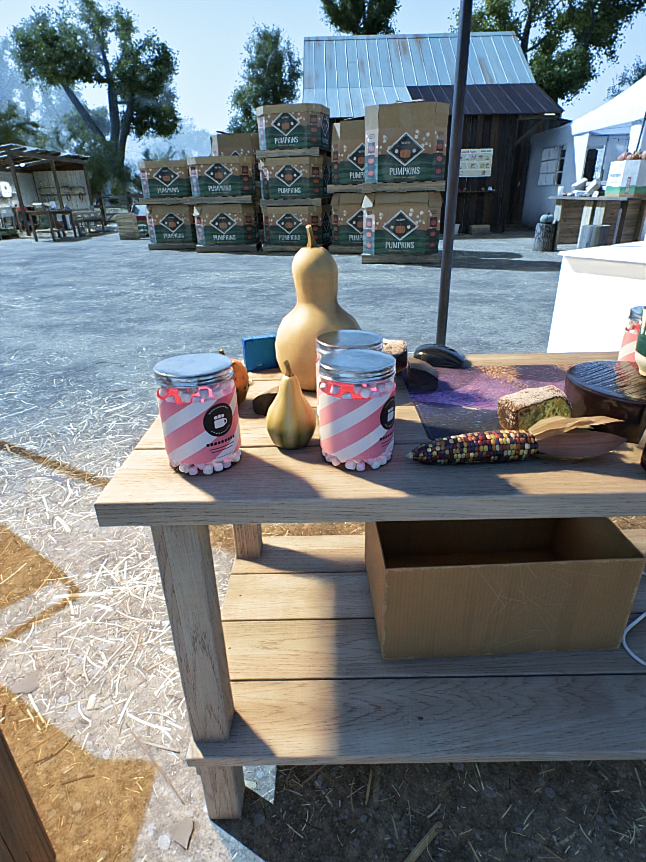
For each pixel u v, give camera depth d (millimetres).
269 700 895
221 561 1577
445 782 973
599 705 873
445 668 947
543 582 900
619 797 942
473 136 12415
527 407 705
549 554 1228
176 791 965
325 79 13796
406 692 904
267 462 687
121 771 1005
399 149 7384
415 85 13576
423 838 889
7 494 1966
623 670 935
